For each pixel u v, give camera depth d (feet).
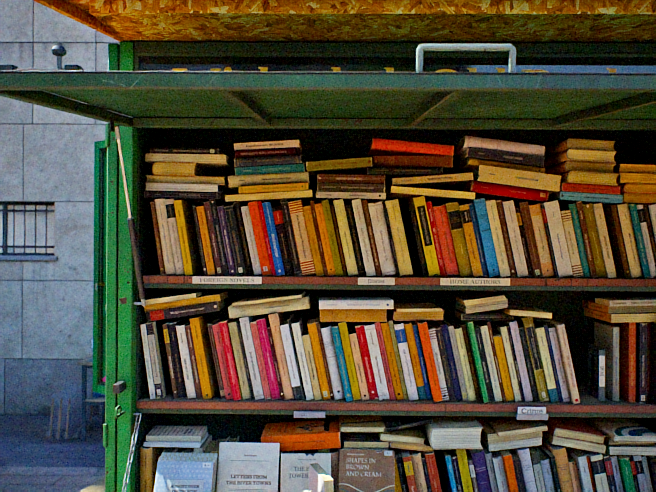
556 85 3.275
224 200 6.316
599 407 5.974
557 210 6.032
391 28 5.545
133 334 5.948
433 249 6.056
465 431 5.973
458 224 6.040
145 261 6.264
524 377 6.060
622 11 5.177
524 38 5.786
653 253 6.058
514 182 6.045
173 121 5.739
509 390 6.064
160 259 6.073
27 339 24.054
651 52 5.870
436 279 5.992
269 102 4.591
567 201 6.205
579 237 6.043
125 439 5.906
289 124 5.730
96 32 24.057
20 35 24.082
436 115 5.472
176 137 7.008
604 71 5.900
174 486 5.741
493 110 5.051
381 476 5.909
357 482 5.896
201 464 5.824
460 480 6.089
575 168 6.089
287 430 6.281
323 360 6.091
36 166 24.061
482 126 5.712
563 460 6.053
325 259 6.060
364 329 6.091
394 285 6.006
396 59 5.921
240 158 6.089
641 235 6.019
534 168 6.125
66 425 20.747
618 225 6.046
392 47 5.892
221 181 6.171
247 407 6.009
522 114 5.351
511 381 6.082
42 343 24.048
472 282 5.987
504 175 6.048
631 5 5.176
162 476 5.780
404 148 6.069
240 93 3.920
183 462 5.834
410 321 6.468
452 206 6.039
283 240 6.063
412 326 6.113
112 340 5.929
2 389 24.062
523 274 6.043
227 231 6.069
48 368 24.042
